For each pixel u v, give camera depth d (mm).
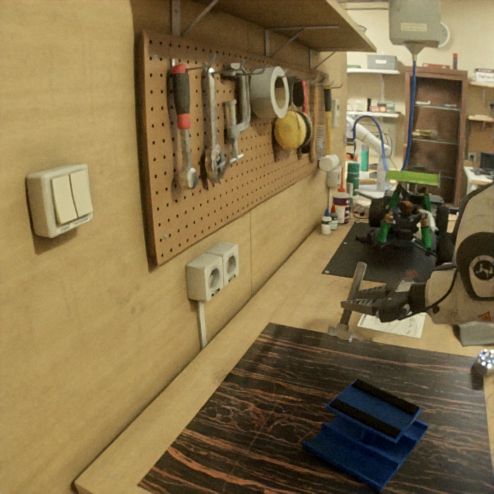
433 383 691
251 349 824
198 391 700
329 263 1244
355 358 784
